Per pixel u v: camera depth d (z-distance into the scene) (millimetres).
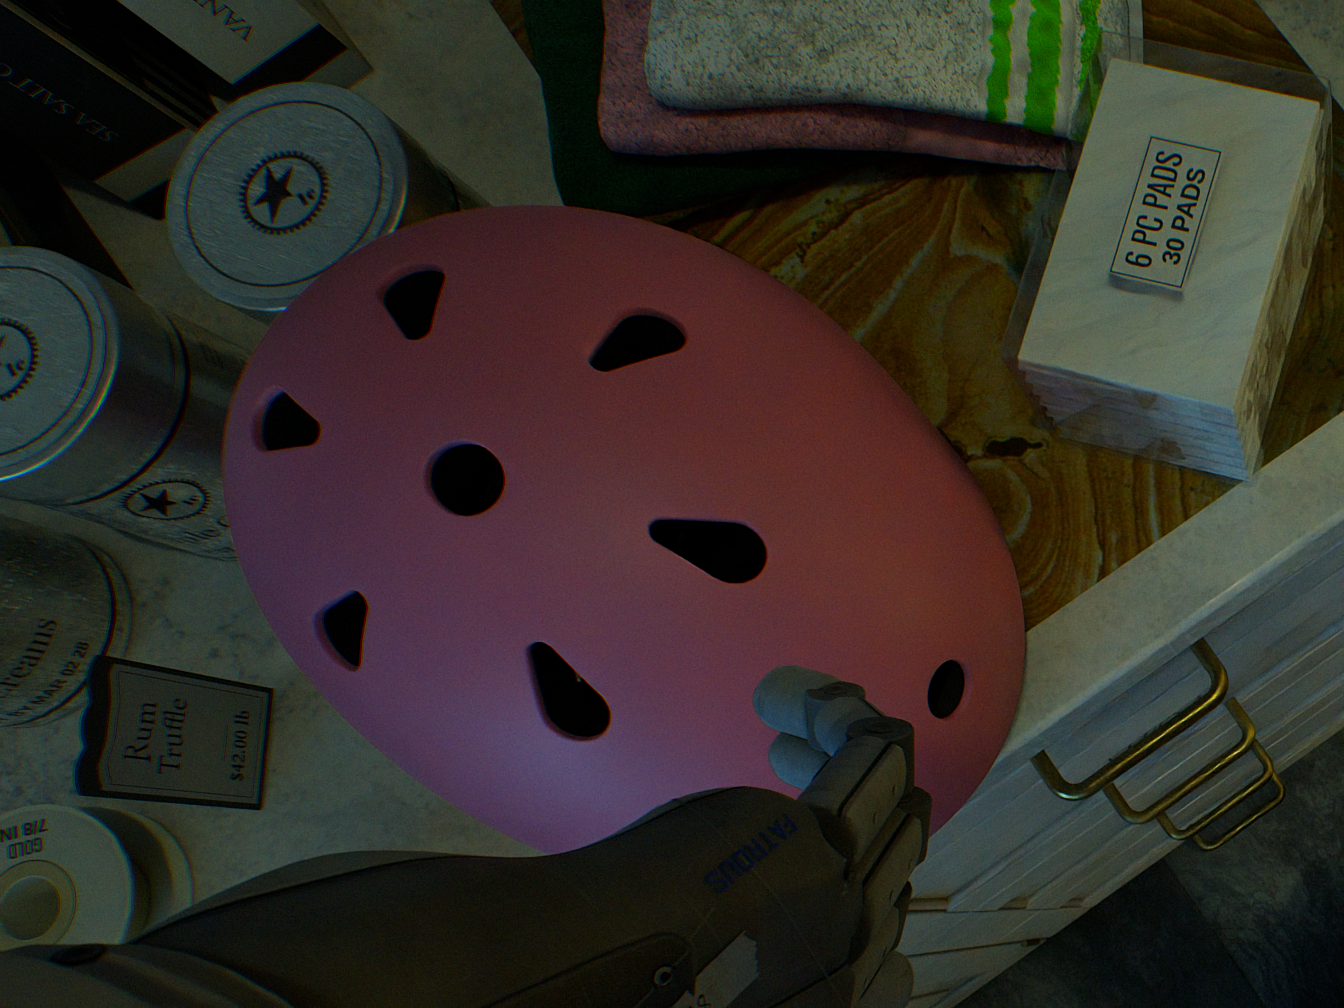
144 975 114
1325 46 497
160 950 121
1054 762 628
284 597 321
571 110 462
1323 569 633
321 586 312
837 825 191
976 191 492
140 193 492
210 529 447
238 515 323
